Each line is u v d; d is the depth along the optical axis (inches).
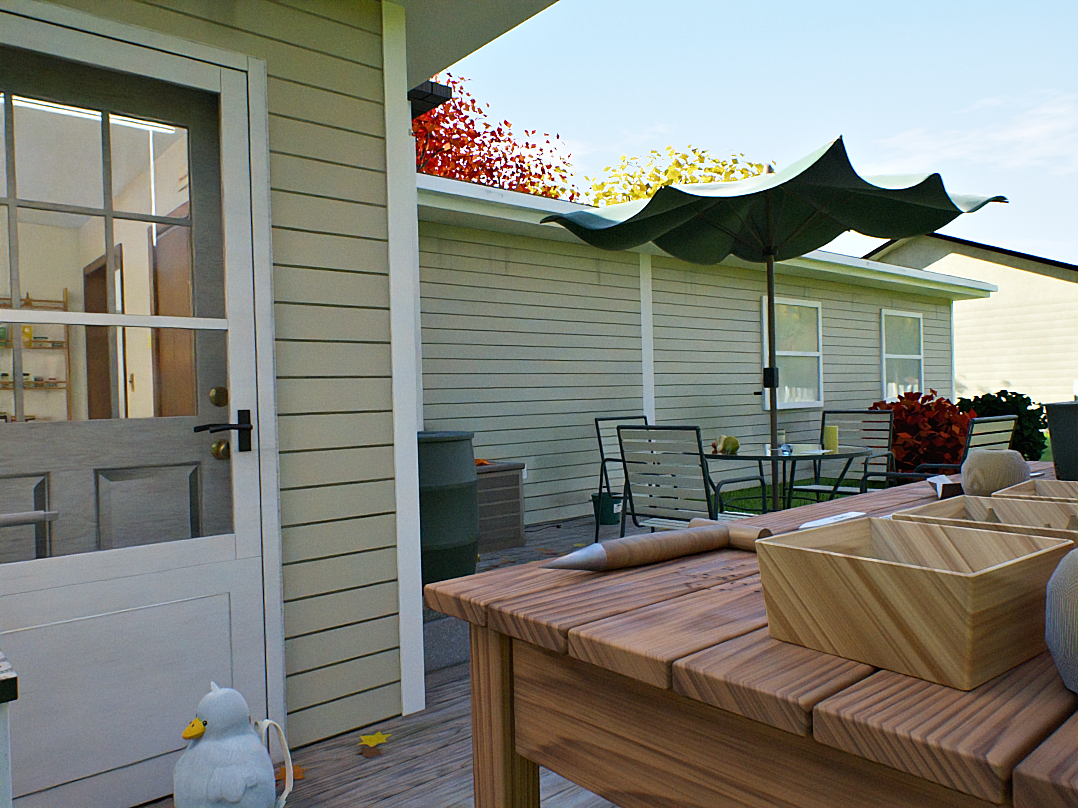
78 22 78.00
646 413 291.93
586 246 272.17
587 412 271.90
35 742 75.20
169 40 83.56
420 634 105.14
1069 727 14.61
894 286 407.15
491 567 192.65
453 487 120.89
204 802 72.18
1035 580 17.97
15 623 74.33
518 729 25.94
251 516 89.07
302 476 94.96
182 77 84.55
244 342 88.69
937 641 16.74
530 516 254.66
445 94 153.86
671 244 206.83
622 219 172.37
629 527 245.12
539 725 25.10
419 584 105.09
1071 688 16.14
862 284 395.88
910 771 14.50
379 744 95.14
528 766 26.67
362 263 100.44
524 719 25.68
